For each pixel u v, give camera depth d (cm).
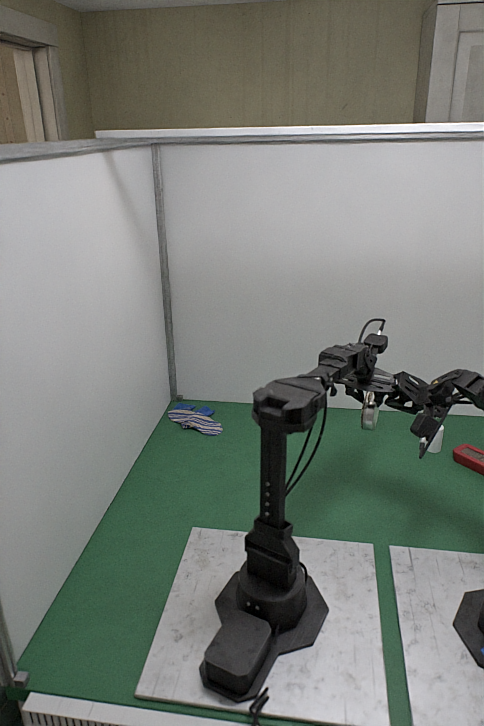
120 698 90.1
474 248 154.4
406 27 202.5
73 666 95.6
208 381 184.4
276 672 92.8
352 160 150.5
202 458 154.8
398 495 137.6
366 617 102.7
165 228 166.1
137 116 229.6
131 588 111.5
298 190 155.8
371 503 135.0
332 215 157.0
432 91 181.5
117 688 91.7
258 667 91.3
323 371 103.6
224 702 88.1
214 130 114.7
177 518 131.2
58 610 106.8
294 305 169.3
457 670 92.5
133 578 114.0
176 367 184.3
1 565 90.3
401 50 205.6
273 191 157.0
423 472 146.5
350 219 156.6
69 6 207.4
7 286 88.6
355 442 160.9
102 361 128.0
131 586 112.0
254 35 211.3
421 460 151.7
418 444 159.2
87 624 103.6
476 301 160.0
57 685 92.4
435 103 182.7
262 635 93.3
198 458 154.8
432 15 180.0
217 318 175.0
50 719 89.1
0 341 87.3
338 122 218.5
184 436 166.0
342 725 84.6
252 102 220.6
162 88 223.9
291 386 94.2
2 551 90.4
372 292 163.8
